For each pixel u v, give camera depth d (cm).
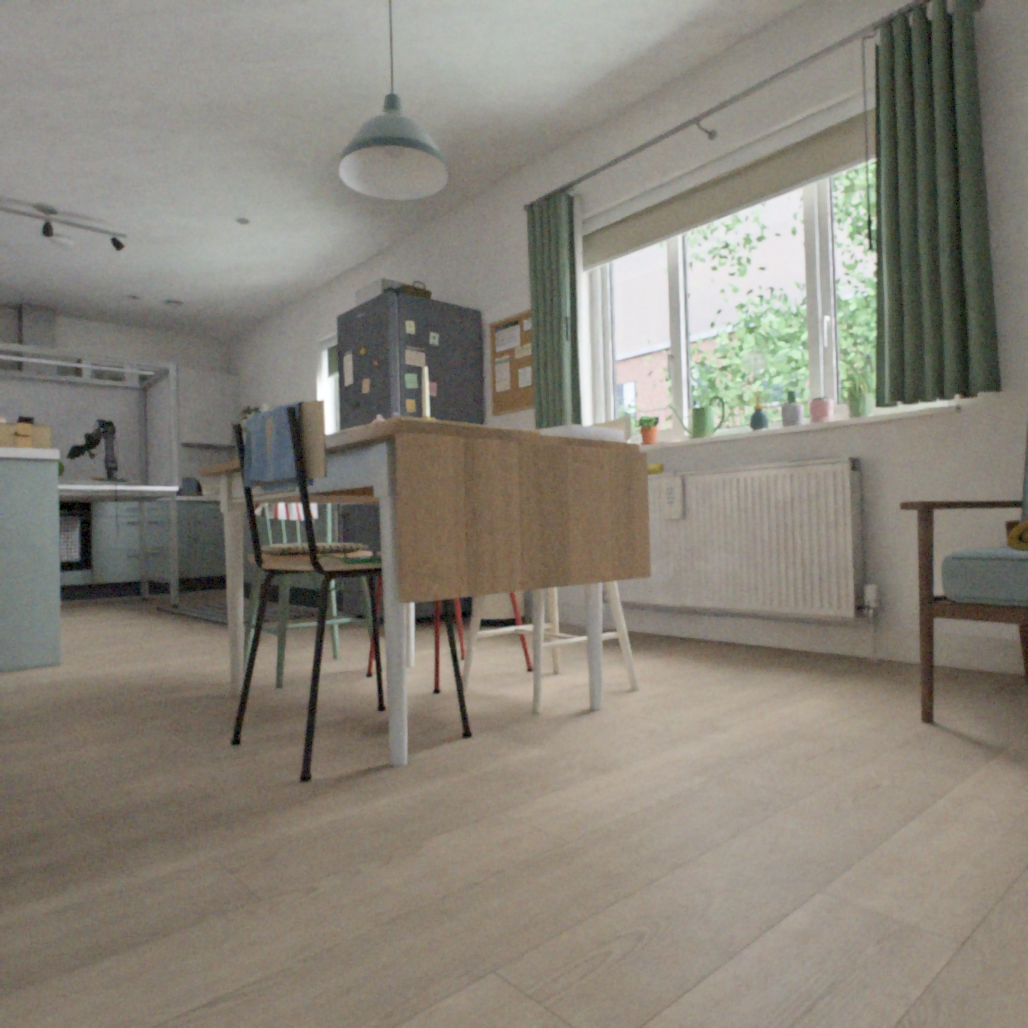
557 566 175.4
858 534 266.4
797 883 103.4
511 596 259.7
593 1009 77.6
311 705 155.0
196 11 282.4
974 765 150.1
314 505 294.5
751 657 276.8
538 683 203.8
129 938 94.0
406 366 399.1
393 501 160.1
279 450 164.7
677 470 334.6
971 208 230.2
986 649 240.8
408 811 134.0
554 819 128.5
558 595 393.9
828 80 280.0
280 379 660.5
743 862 110.2
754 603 291.4
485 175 419.7
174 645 350.2
